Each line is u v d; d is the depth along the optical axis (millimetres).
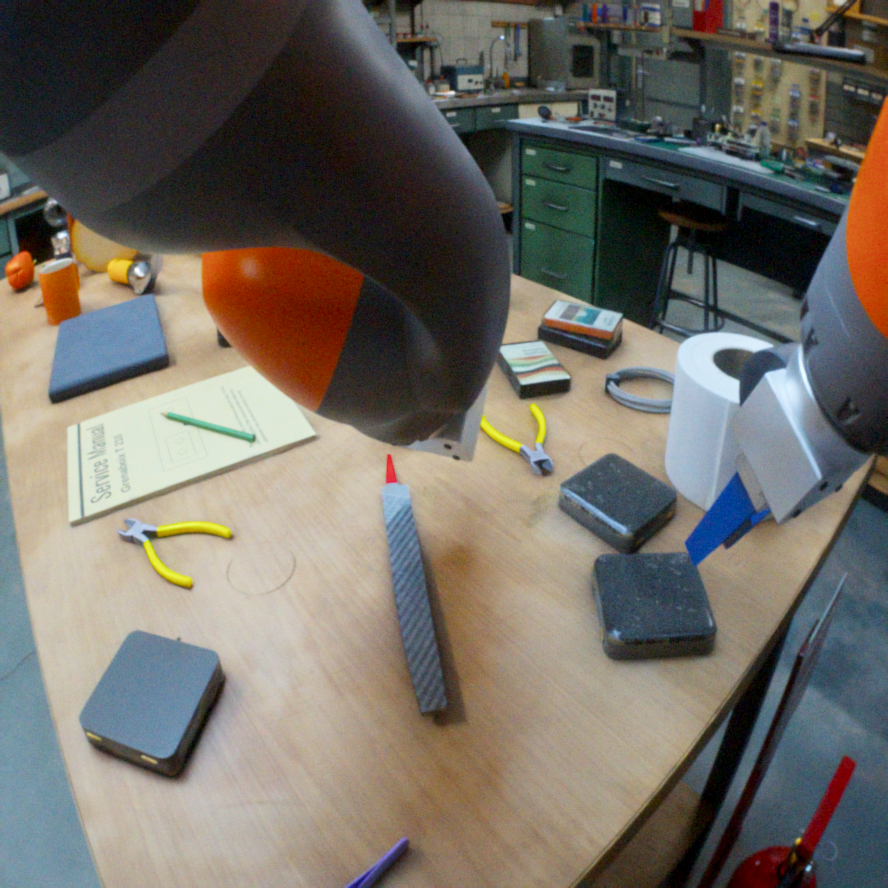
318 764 401
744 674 434
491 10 4479
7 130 151
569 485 606
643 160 2315
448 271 272
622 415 749
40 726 1339
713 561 538
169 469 679
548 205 2738
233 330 319
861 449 289
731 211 2127
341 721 430
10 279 1301
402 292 263
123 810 361
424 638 476
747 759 1234
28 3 116
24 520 616
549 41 4635
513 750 406
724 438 556
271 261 296
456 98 3905
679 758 386
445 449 504
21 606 1678
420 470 674
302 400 342
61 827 1126
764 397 323
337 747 413
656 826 938
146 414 782
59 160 164
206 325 1032
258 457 700
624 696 434
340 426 751
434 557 566
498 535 587
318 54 195
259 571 557
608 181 2552
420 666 454
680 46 4275
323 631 499
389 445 715
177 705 411
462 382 320
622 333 941
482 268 292
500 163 4493
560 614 504
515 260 3053
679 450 614
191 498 646
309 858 346
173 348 965
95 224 200
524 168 2827
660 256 2983
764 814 1115
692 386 578
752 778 621
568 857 340
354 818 369
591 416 749
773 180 1861
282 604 524
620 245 2736
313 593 534
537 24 4668
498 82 4640
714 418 560
